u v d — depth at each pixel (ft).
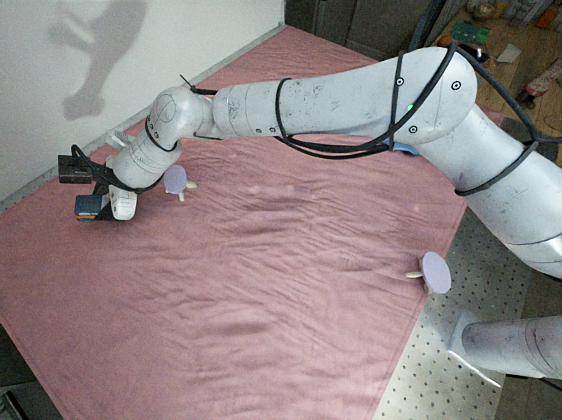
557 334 1.105
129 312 1.776
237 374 1.605
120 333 1.707
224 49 3.318
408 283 1.921
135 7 2.223
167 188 2.093
